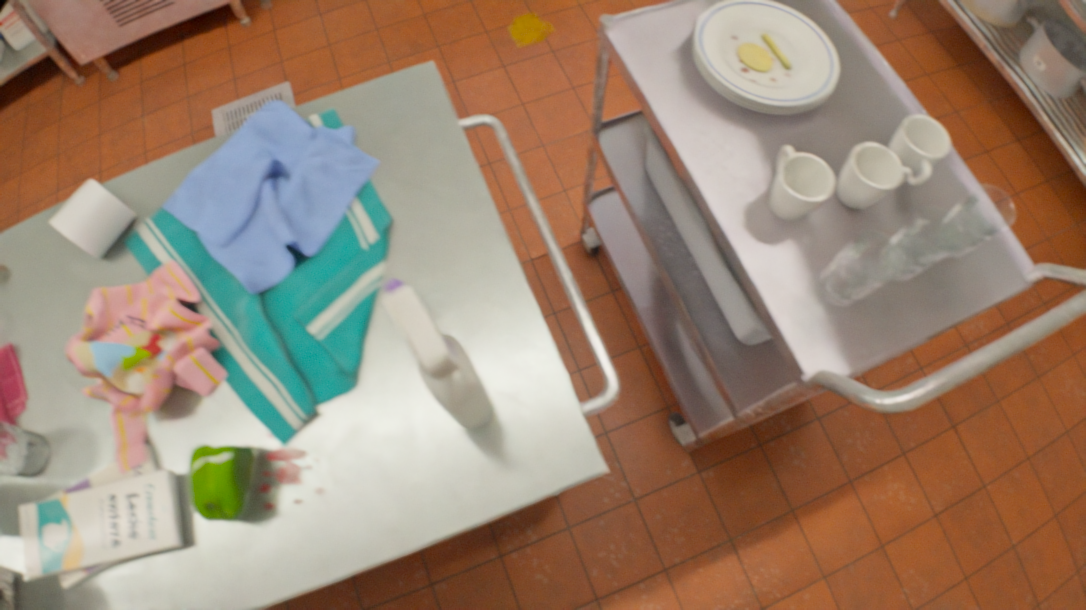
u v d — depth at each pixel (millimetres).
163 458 653
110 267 743
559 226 1777
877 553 1435
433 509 634
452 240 750
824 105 877
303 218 755
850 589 1406
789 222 802
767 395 1000
